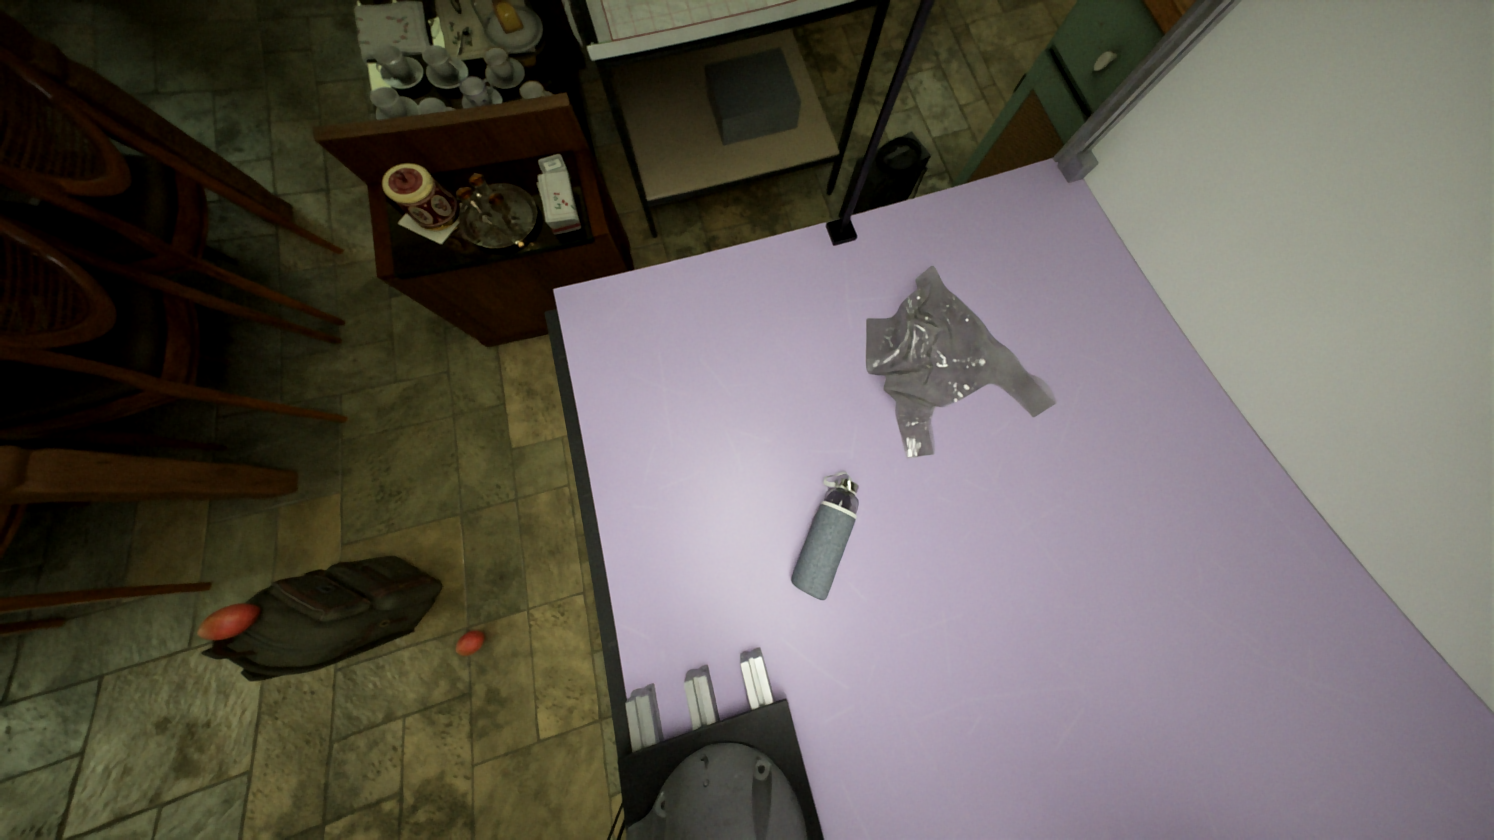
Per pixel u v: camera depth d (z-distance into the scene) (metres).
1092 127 0.790
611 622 0.635
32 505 1.448
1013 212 0.831
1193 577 0.648
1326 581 0.648
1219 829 0.571
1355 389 0.607
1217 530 0.666
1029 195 0.841
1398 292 0.560
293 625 1.061
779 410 0.724
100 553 1.501
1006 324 0.766
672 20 1.131
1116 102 0.748
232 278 1.428
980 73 2.072
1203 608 0.637
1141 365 0.741
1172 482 0.686
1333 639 0.628
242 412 1.632
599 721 1.341
